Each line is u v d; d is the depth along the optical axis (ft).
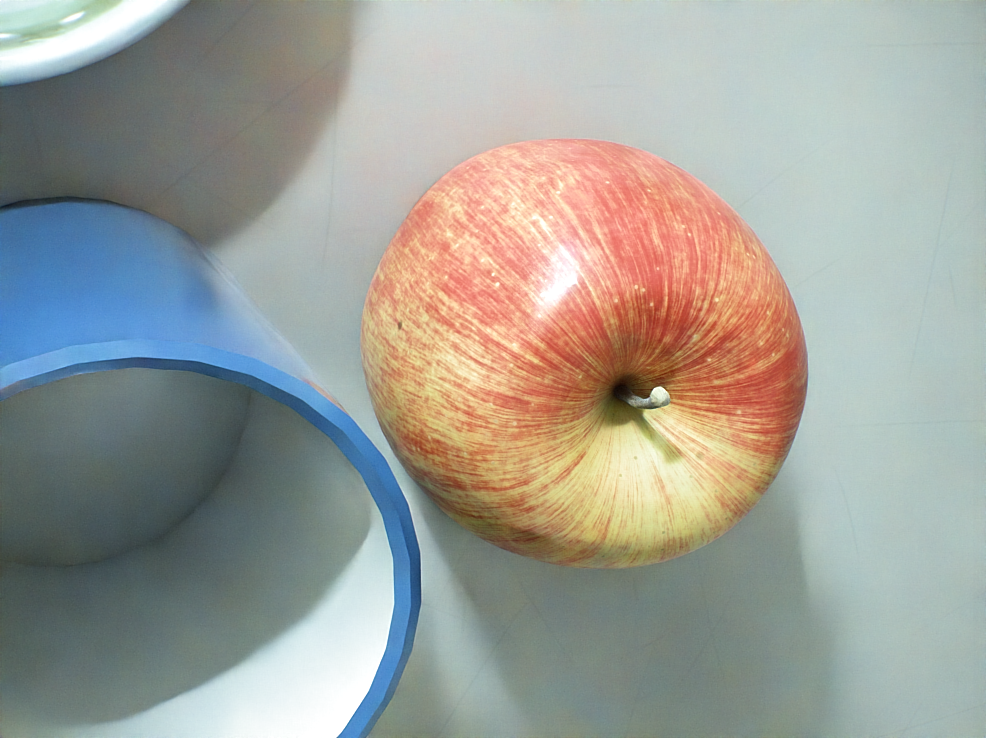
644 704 1.260
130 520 1.062
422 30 1.035
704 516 0.949
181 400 1.046
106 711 0.909
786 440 0.956
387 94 1.042
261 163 1.032
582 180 0.932
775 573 1.257
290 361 0.784
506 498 0.915
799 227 1.165
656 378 0.946
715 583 1.243
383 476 0.777
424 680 1.193
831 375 1.214
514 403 0.892
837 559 1.271
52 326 0.744
